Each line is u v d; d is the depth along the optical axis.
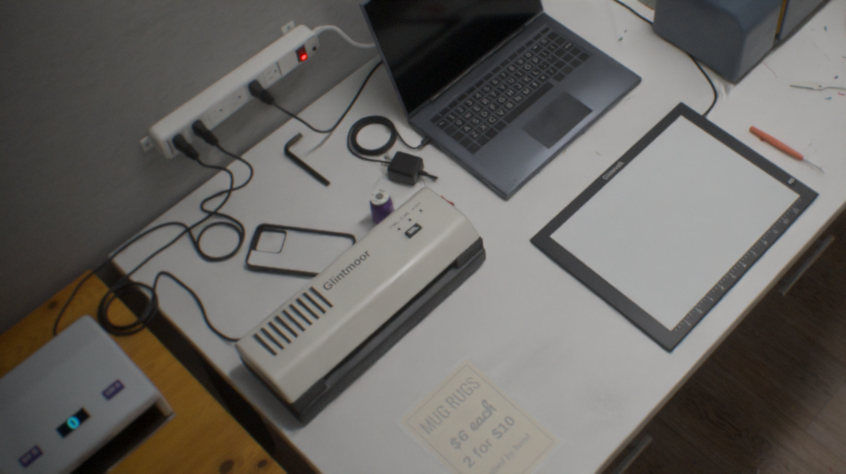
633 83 1.760
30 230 1.470
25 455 1.328
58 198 1.476
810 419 2.244
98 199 1.535
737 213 1.620
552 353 1.498
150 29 1.430
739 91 1.768
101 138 1.473
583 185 1.663
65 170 1.457
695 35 1.759
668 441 2.220
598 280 1.556
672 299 1.537
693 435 2.227
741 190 1.644
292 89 1.723
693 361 1.489
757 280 1.562
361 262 1.488
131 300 1.717
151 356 1.503
